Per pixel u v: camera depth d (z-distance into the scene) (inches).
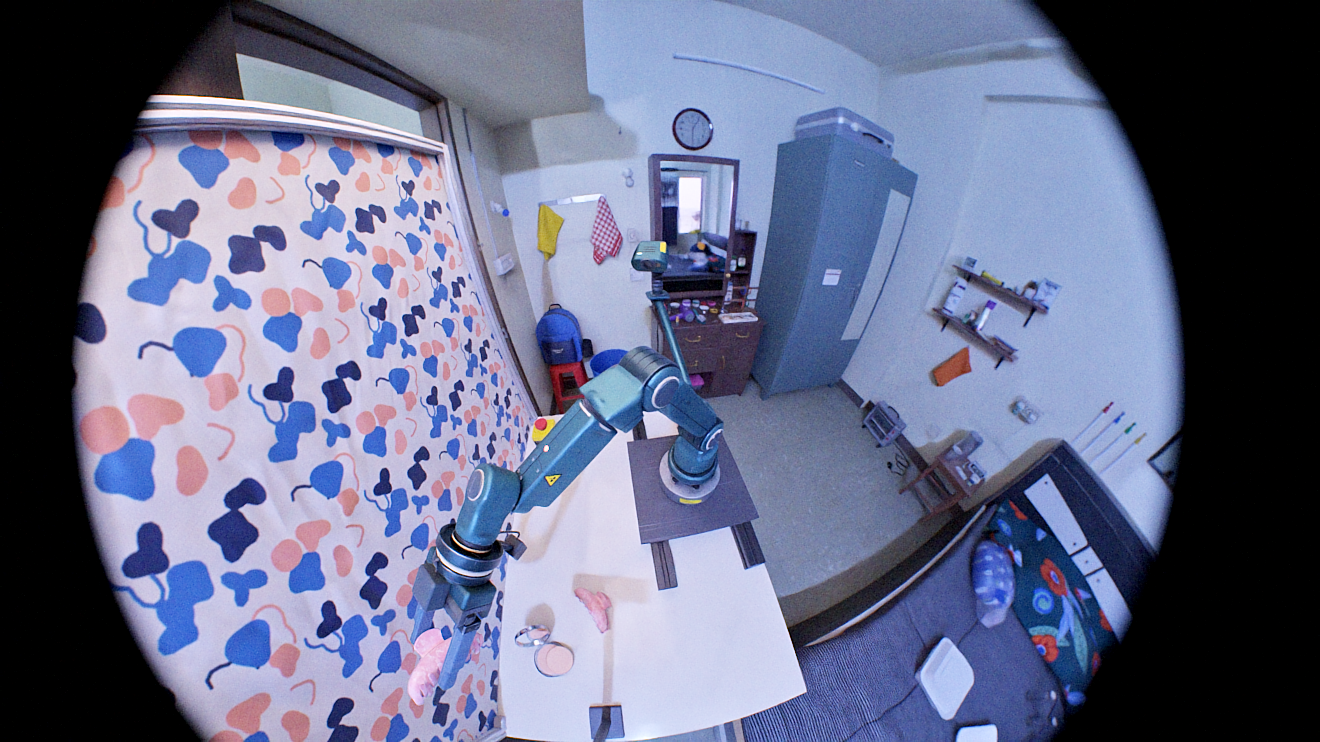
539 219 51.76
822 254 44.78
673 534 18.36
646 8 21.42
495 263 43.02
